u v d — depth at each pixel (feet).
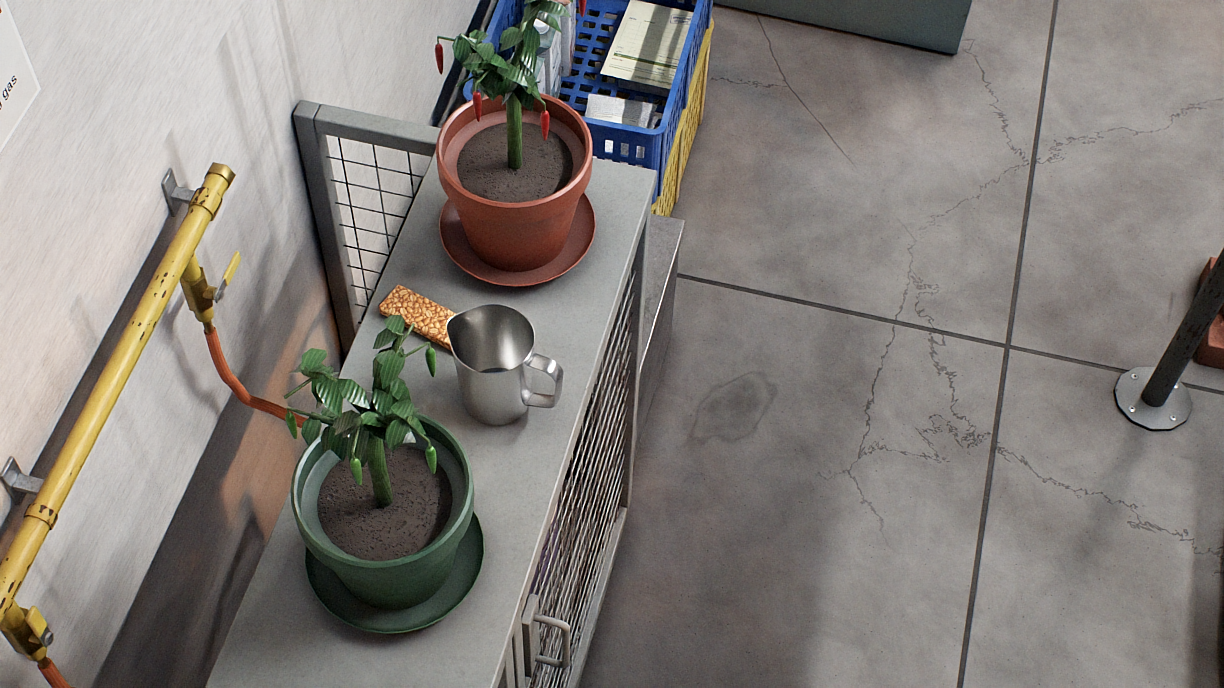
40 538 4.986
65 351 5.279
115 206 5.403
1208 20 11.275
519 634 5.742
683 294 9.921
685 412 9.418
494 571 5.555
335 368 8.357
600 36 9.988
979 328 9.749
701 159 10.566
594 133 8.791
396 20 8.051
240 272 6.693
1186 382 9.506
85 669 6.025
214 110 6.046
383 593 5.263
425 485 5.255
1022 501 9.049
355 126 6.796
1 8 4.419
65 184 5.023
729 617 8.652
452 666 5.351
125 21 5.176
